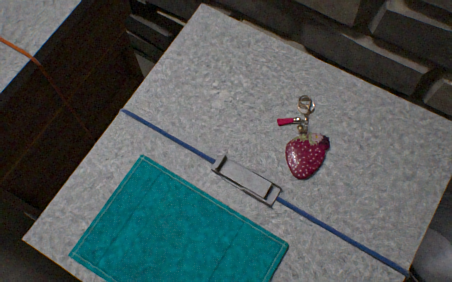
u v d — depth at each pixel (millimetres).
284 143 732
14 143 895
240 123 750
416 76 1034
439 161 708
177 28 1503
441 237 1501
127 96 1252
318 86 768
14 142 894
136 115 758
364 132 732
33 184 1106
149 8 1500
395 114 741
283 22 1169
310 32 1138
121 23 1018
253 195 690
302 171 701
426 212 679
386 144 723
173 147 739
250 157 726
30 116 897
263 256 662
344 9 993
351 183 701
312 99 760
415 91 1104
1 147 868
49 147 1088
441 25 893
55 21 847
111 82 1192
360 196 693
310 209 689
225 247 669
